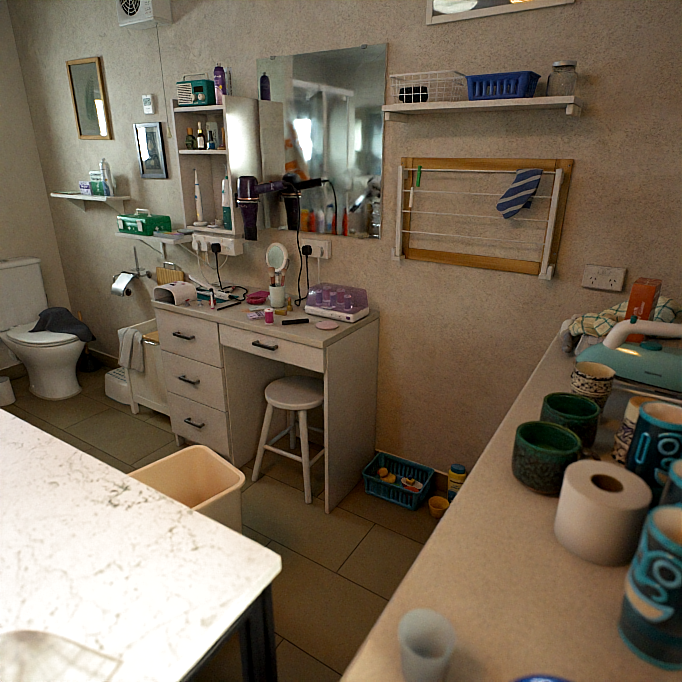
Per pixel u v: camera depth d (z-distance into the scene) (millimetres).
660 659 534
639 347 1031
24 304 3062
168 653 534
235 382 2203
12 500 766
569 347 1340
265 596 671
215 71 1950
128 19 2207
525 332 1778
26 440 926
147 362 2604
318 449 2504
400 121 1720
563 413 885
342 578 1746
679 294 1487
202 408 2277
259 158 2169
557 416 890
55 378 2944
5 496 775
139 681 505
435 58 1657
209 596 602
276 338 1875
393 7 1679
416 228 1883
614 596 626
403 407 2178
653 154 1416
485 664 542
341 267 2127
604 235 1547
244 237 2251
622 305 1439
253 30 2002
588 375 973
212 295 2122
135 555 663
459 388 1996
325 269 2177
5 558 657
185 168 2219
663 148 1400
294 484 2239
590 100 1458
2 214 3013
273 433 2536
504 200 1615
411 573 660
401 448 2256
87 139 2805
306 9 1851
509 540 716
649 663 543
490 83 1444
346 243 2075
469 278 1830
